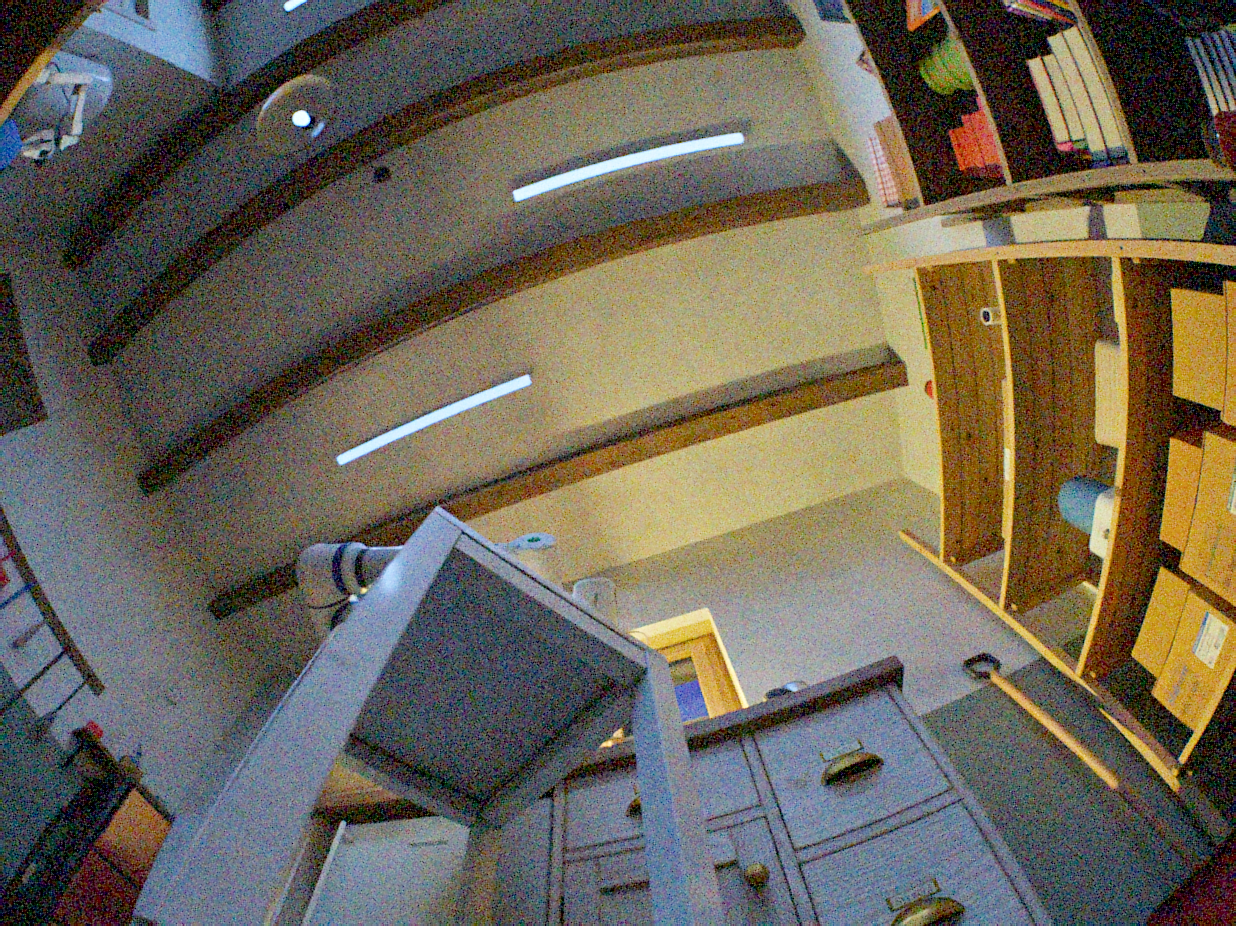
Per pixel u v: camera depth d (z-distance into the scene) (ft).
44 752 3.978
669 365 7.538
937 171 3.081
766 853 1.853
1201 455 1.635
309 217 6.022
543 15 4.631
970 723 3.685
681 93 5.423
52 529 5.083
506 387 7.460
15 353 4.104
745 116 5.587
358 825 2.704
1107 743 2.687
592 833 2.256
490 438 7.988
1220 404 1.340
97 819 2.979
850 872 1.616
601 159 5.981
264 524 8.472
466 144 5.741
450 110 5.109
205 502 8.172
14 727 3.557
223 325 6.669
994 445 4.747
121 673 6.056
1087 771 2.625
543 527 8.746
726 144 5.781
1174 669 2.170
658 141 5.842
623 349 7.407
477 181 6.056
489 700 1.978
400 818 2.838
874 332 7.239
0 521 3.935
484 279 6.372
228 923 0.390
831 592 6.261
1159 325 1.735
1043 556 4.050
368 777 2.045
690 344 7.387
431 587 1.730
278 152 3.541
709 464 8.310
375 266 6.559
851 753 2.130
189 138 4.478
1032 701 3.294
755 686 5.289
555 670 1.913
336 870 2.379
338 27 3.999
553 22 4.714
